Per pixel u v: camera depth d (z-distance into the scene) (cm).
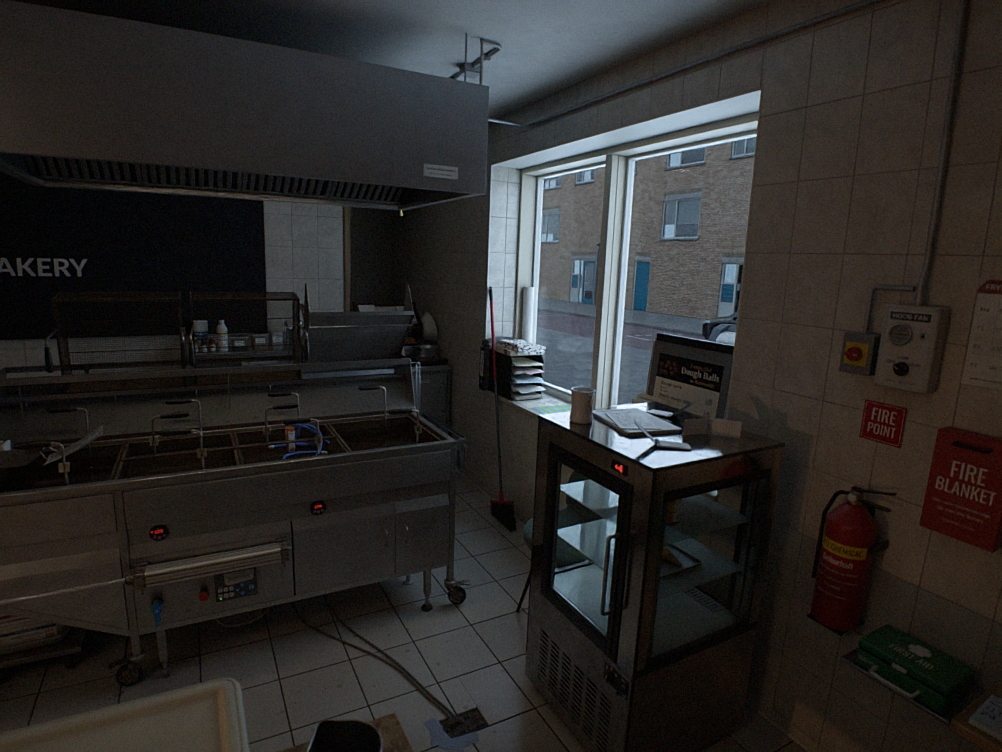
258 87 202.8
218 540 230.2
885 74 169.8
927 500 160.5
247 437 283.4
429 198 311.7
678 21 222.5
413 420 313.3
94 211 384.8
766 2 202.0
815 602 185.1
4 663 216.3
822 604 182.0
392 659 247.6
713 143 275.8
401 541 270.1
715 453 176.7
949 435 154.7
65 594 206.2
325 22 235.9
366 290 597.2
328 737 103.0
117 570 213.4
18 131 172.5
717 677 197.8
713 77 227.2
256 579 238.5
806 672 205.2
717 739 210.3
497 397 401.0
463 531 373.0
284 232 449.0
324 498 248.1
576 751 203.6
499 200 406.4
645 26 228.9
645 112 262.5
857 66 177.1
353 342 320.5
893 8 166.1
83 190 379.6
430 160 238.3
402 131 230.5
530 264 425.2
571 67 281.5
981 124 149.0
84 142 181.4
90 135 181.8
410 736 207.7
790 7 195.5
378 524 262.8
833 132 185.7
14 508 193.8
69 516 202.5
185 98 192.7
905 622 173.8
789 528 209.4
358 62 217.4
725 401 247.5
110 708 97.3
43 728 91.7
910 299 168.3
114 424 259.8
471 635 267.7
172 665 237.8
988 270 150.1
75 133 179.8
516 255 421.3
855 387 184.8
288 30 245.0
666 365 278.8
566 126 317.7
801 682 207.1
